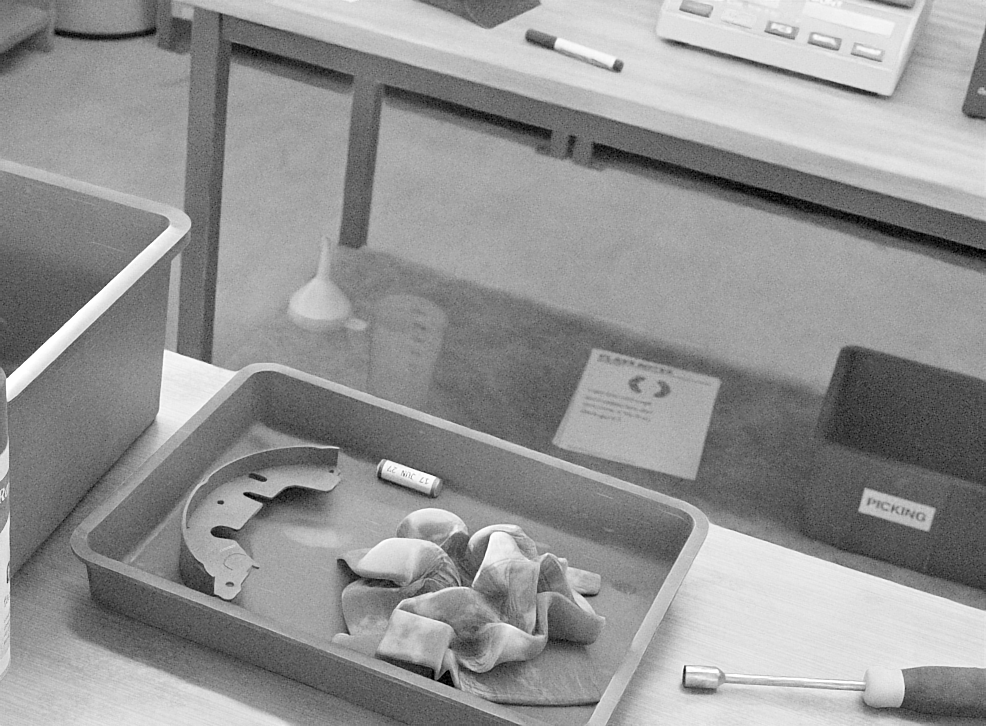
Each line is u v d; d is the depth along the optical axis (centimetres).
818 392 310.2
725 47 242.3
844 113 234.4
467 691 126.1
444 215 391.0
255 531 138.2
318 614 131.4
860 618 139.4
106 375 136.0
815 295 383.1
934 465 294.1
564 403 297.6
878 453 295.9
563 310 321.5
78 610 129.0
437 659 125.1
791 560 144.3
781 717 129.3
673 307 371.5
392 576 131.5
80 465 136.3
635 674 131.0
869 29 240.5
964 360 369.0
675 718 127.8
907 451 294.4
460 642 129.3
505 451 142.8
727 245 396.1
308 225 380.0
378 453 147.0
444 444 144.5
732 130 227.1
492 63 233.8
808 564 144.1
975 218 221.9
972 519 265.5
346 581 134.8
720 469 287.9
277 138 410.4
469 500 144.7
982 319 383.8
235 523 135.5
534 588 128.3
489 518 143.2
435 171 407.1
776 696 131.0
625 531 141.7
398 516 141.9
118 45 439.7
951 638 138.9
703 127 228.2
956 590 270.2
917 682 130.2
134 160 393.4
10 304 149.5
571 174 414.4
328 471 142.2
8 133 396.1
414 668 126.1
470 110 435.0
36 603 129.1
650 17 252.6
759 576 142.1
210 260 268.0
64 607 129.1
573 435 290.0
